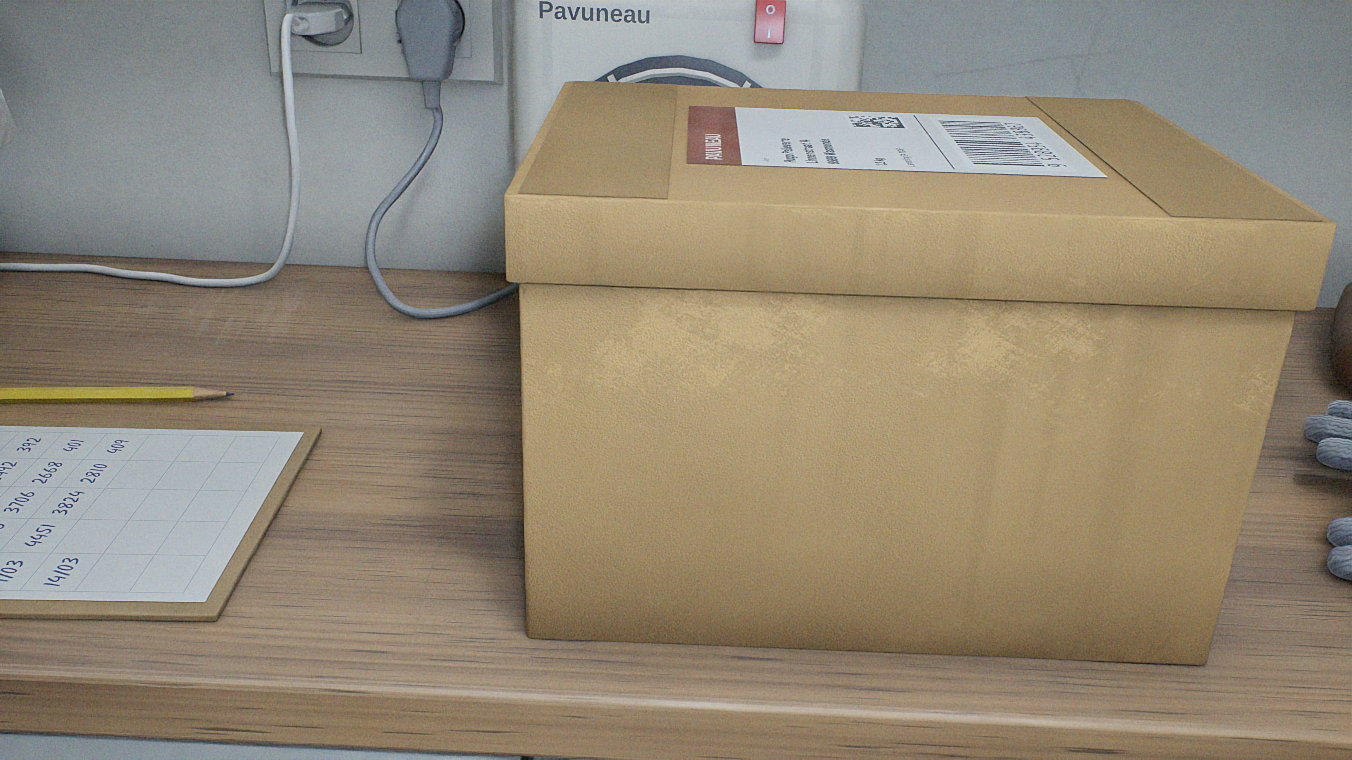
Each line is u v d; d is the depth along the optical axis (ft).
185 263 2.789
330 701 1.458
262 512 1.781
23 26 2.627
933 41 2.564
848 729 1.445
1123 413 1.395
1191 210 1.312
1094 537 1.462
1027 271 1.315
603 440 1.423
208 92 2.668
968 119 1.706
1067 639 1.523
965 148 1.546
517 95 2.178
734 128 1.611
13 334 2.383
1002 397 1.390
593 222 1.303
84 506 1.780
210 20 2.605
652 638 1.536
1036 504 1.445
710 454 1.428
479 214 2.757
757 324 1.360
